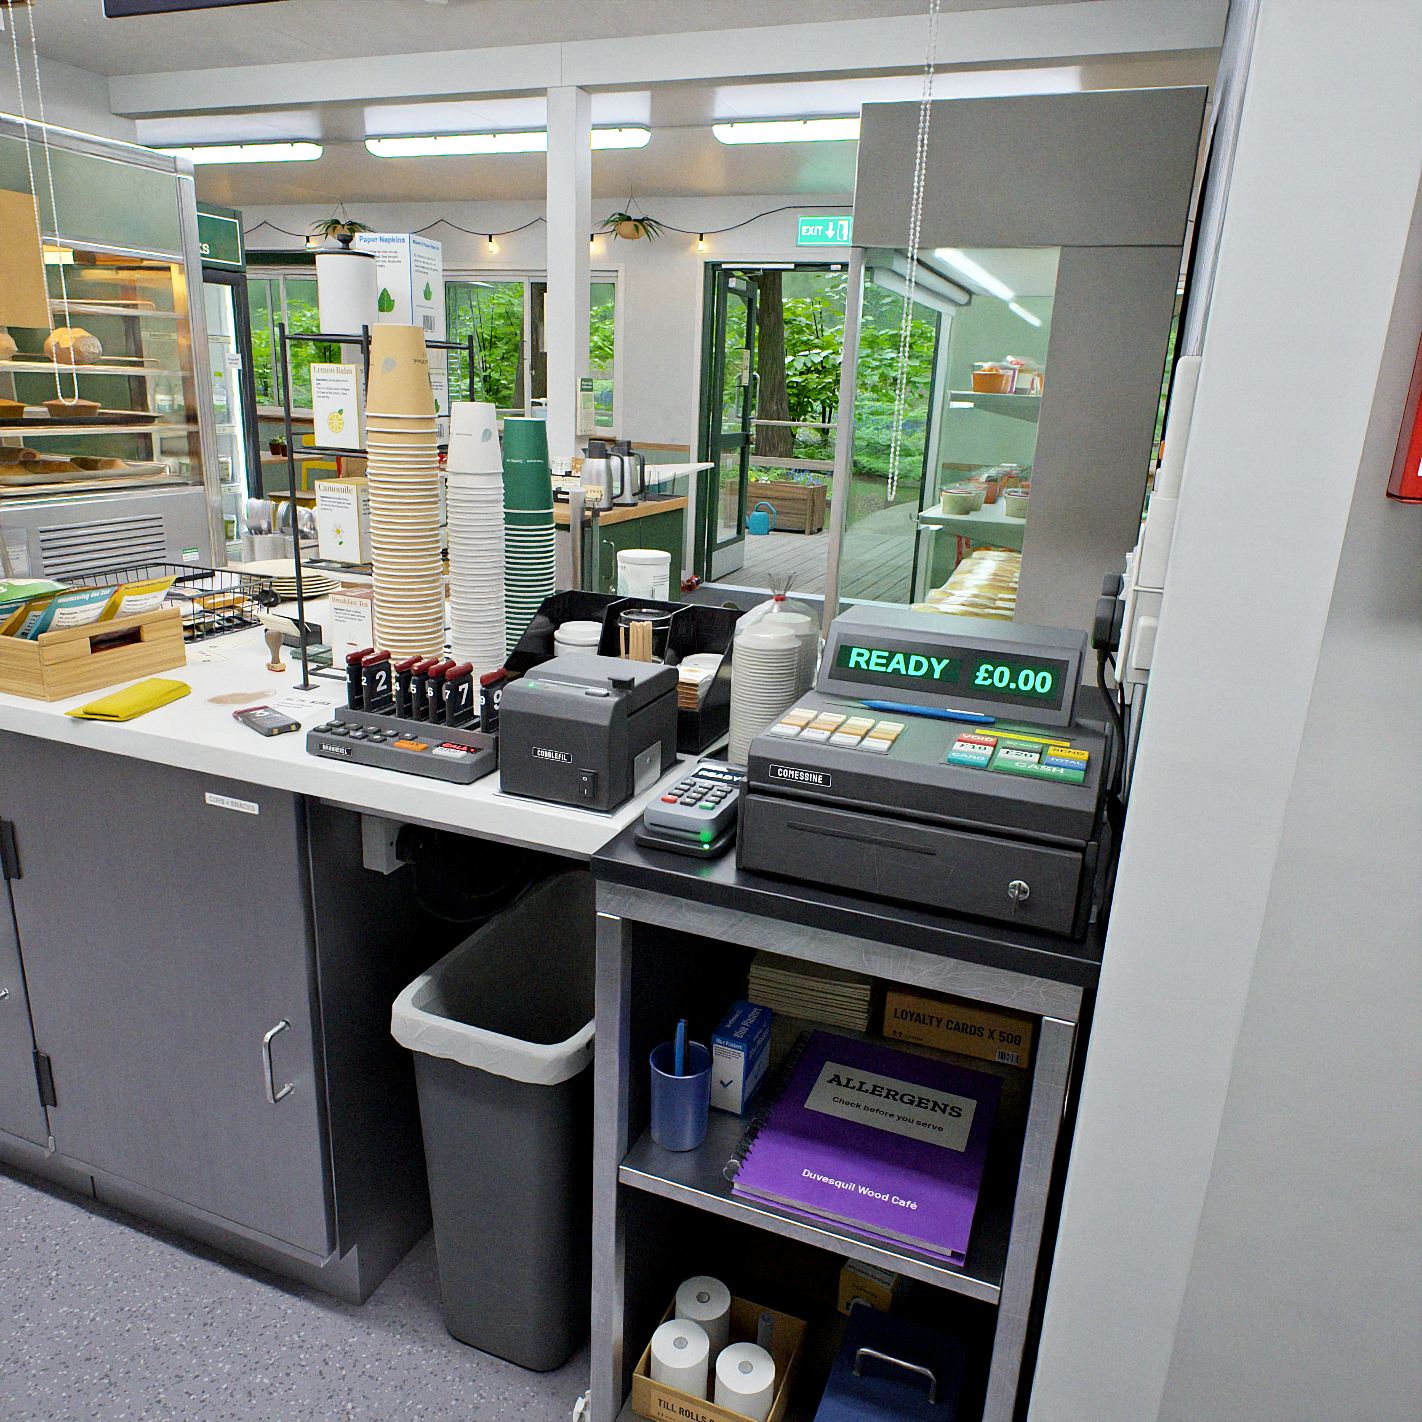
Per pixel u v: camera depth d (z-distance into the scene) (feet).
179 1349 5.077
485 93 13.017
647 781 4.126
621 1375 4.263
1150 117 6.993
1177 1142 2.751
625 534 13.116
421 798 4.079
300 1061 4.755
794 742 3.361
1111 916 2.726
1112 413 7.518
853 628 3.976
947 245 7.638
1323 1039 2.904
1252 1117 3.030
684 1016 4.583
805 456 51.739
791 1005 4.847
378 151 17.952
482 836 4.226
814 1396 4.393
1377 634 2.614
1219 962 2.596
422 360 4.409
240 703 4.963
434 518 4.591
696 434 23.734
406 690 4.375
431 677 4.278
